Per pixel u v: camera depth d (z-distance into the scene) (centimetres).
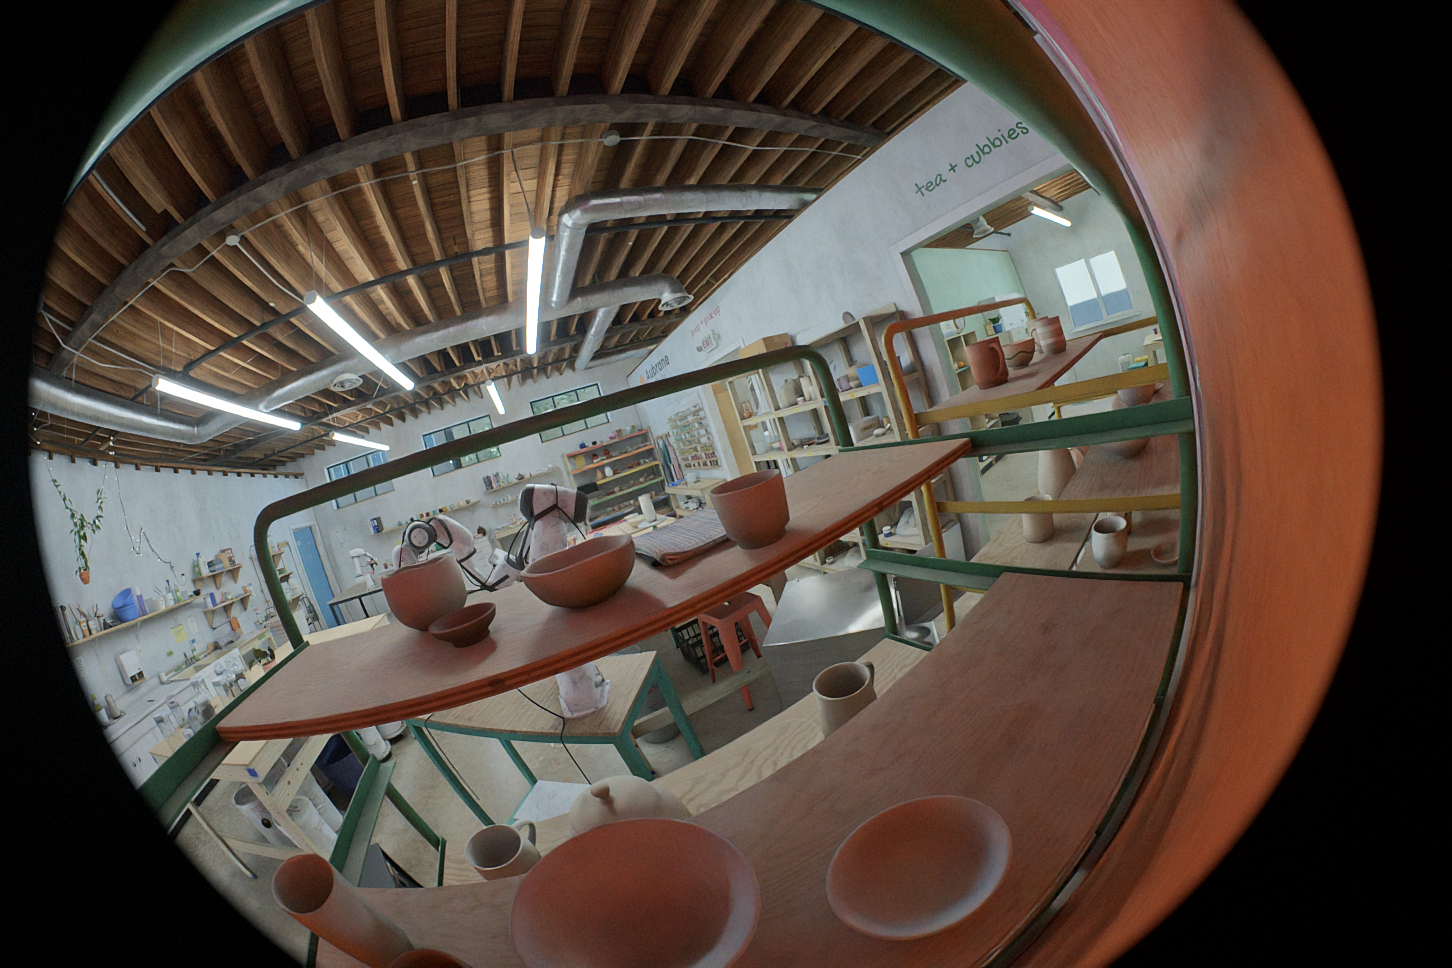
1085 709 18.6
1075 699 20.4
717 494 37.5
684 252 440.2
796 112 218.5
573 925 11.7
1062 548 68.9
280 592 33.1
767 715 190.8
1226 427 23.3
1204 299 24.0
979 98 147.5
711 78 179.1
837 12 123.5
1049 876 7.0
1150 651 18.3
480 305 418.2
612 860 18.0
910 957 6.3
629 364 864.7
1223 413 25.1
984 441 46.1
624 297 390.8
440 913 11.1
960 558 176.0
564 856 17.3
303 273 190.2
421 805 131.2
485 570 644.7
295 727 15.0
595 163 224.5
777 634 136.6
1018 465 403.2
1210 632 21.4
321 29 52.2
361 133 120.4
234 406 186.4
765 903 14.6
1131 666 18.8
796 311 351.3
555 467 778.3
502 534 669.3
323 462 582.3
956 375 422.8
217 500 275.9
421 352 312.5
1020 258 623.7
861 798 22.5
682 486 637.1
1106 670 20.6
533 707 108.6
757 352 358.6
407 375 472.7
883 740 28.3
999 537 88.9
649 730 169.5
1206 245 13.4
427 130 130.9
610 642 27.4
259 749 58.3
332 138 113.3
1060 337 88.7
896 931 8.4
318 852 45.4
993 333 489.0
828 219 283.8
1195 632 52.6
